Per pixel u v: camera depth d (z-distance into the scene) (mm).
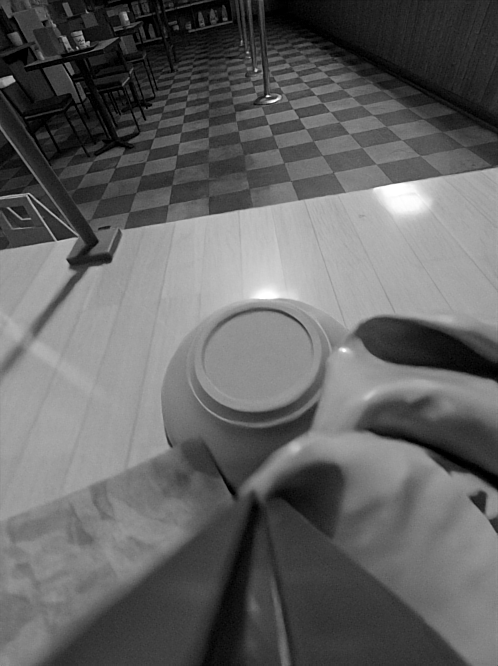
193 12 7804
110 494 194
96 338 289
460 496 100
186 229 389
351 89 3058
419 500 93
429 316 156
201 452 179
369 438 103
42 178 307
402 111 2489
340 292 278
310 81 3473
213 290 306
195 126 3081
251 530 76
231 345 203
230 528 63
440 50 2419
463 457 121
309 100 3043
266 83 3118
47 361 280
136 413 231
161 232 394
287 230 353
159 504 186
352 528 83
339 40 4405
